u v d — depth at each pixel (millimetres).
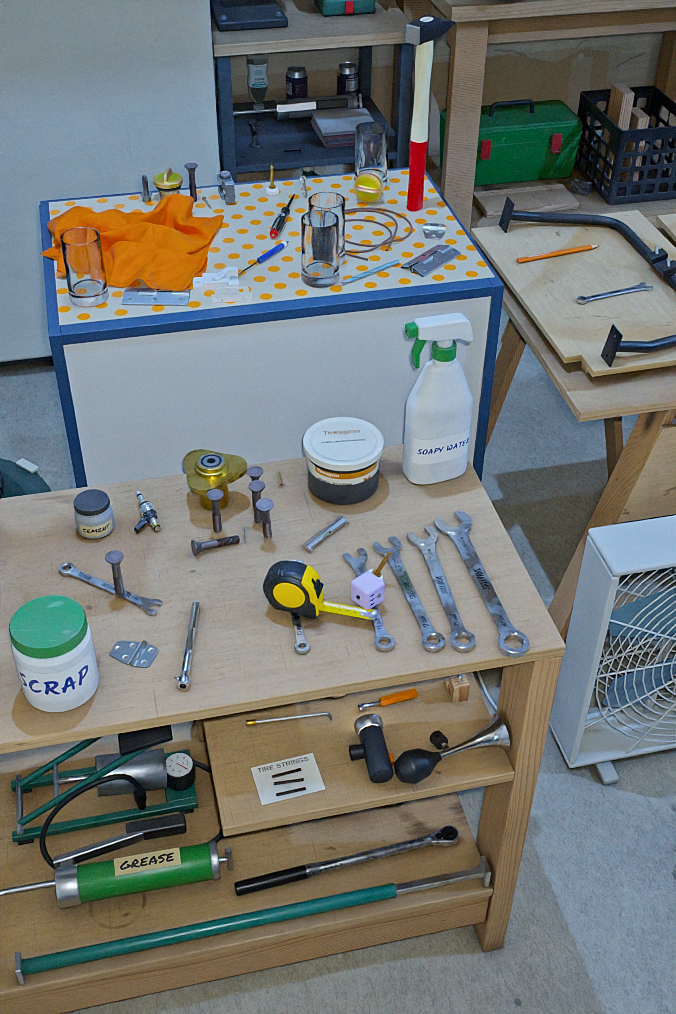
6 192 2831
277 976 1870
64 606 1314
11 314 3046
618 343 1821
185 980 1748
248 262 1818
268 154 3256
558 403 3121
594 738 2210
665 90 3769
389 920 1773
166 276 1769
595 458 2935
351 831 1851
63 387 1708
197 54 2723
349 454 1588
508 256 2133
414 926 1803
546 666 1441
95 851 1781
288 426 1866
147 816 1861
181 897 1759
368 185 1960
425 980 1867
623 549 1870
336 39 3014
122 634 1432
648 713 2258
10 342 3099
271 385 1806
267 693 1360
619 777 2177
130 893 1740
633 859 2042
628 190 3522
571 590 2130
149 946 1673
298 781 1562
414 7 3405
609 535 1897
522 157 3608
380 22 3103
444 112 3627
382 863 1806
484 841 1789
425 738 1622
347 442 1609
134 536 1572
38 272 2987
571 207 3520
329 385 1832
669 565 1850
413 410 1585
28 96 2696
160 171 2887
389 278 1782
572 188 3618
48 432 3003
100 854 1791
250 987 1856
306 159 3231
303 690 1364
